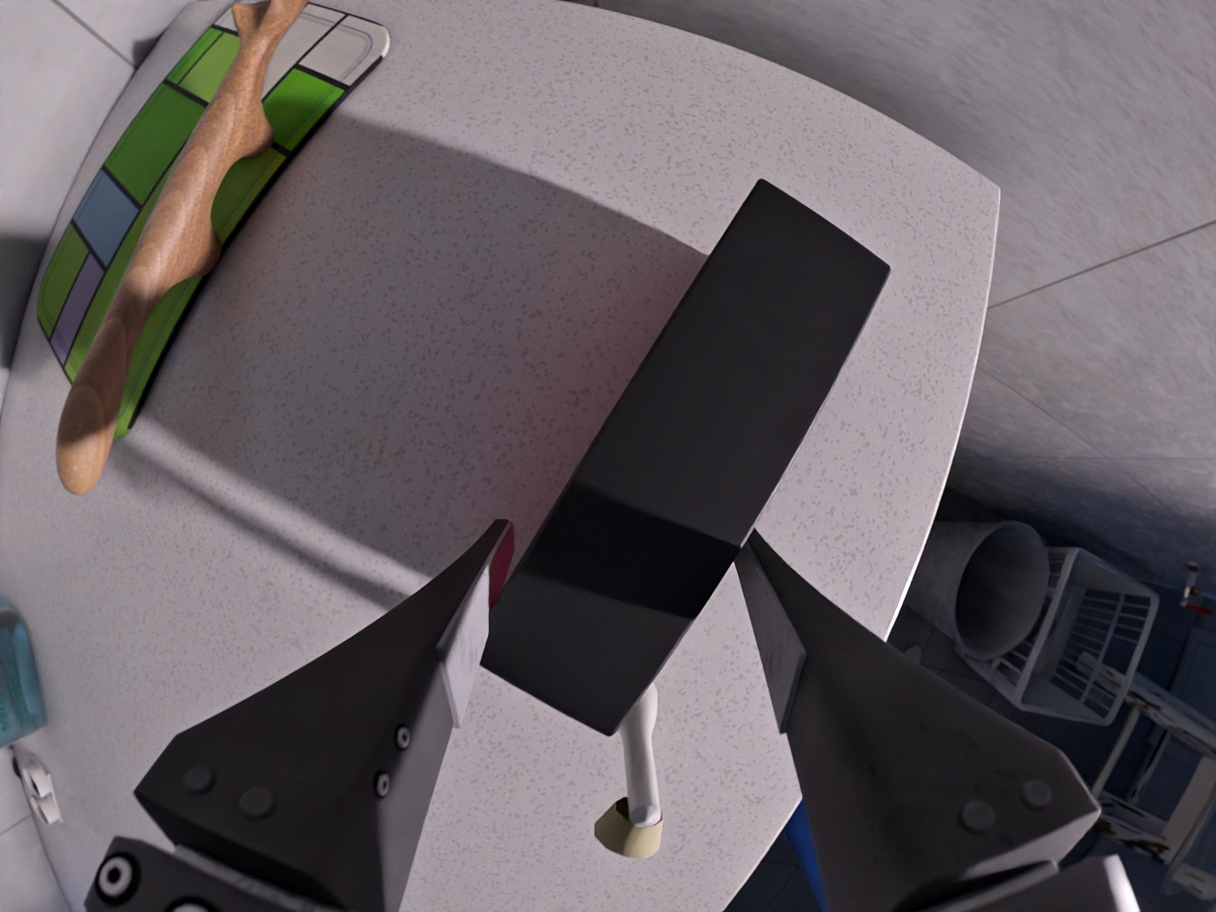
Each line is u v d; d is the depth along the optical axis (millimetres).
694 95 169
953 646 1020
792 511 170
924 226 170
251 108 140
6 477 164
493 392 168
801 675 79
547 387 169
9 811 136
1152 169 115
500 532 128
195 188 133
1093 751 1032
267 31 124
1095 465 454
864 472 170
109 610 166
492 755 168
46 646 165
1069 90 116
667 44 169
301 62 163
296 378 167
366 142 167
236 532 167
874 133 170
